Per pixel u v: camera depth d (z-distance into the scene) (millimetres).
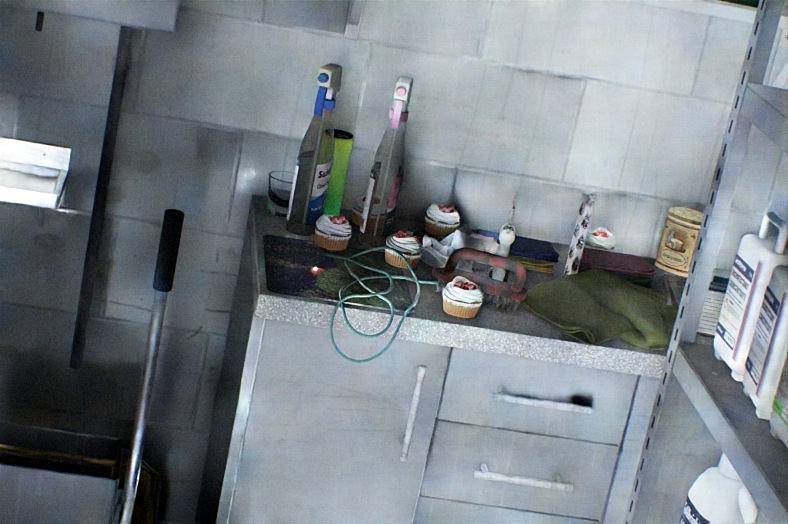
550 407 2936
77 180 3326
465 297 2898
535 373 2960
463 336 2884
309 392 2940
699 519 2827
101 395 3474
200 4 3233
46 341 3428
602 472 3031
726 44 3333
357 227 3280
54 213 3344
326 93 3090
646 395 2989
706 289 2835
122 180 3332
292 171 3352
